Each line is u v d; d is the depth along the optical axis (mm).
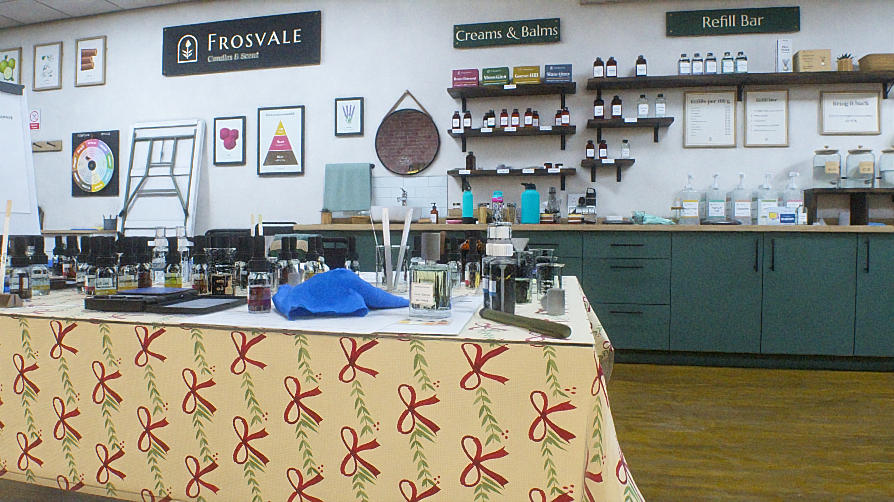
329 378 514
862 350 3230
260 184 4582
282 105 4526
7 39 5136
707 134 3847
